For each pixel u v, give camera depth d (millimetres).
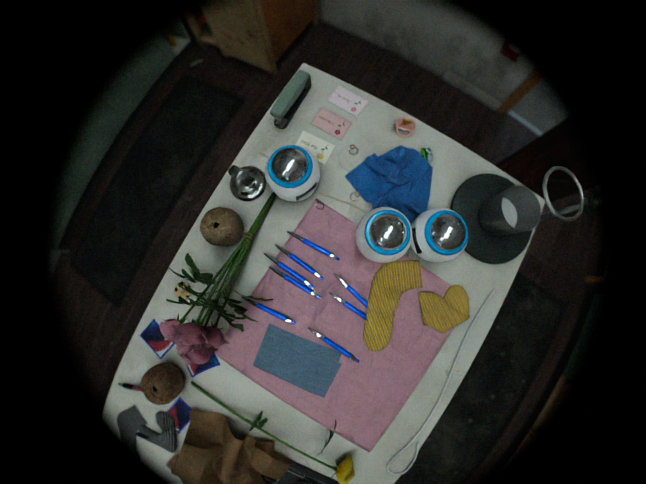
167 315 557
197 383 544
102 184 1493
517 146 1511
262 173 581
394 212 482
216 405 540
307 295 561
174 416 536
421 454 1345
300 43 1574
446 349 551
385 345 548
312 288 562
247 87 1544
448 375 545
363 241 489
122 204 1476
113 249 1451
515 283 1431
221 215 510
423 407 539
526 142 1514
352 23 1491
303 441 533
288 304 559
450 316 544
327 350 550
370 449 531
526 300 1422
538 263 1445
